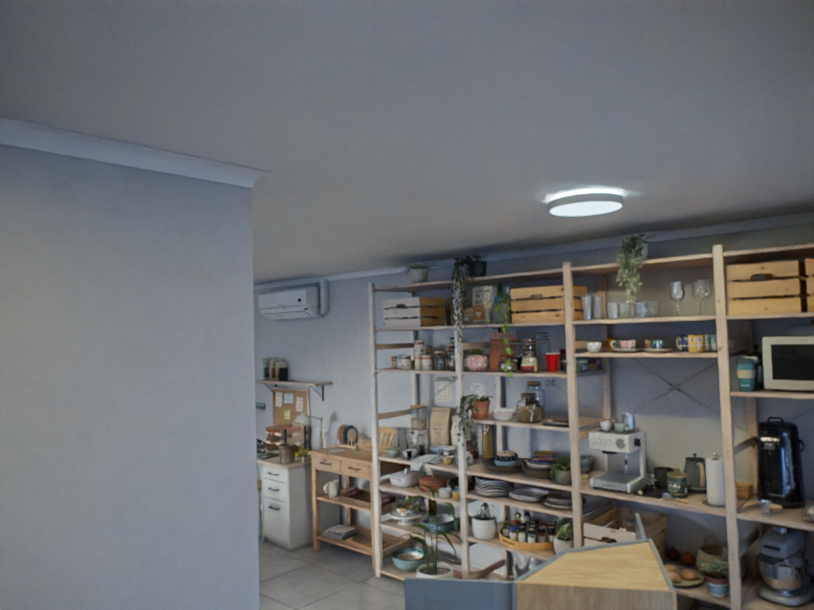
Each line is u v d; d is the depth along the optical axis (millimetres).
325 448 5525
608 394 4020
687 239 3744
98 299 1767
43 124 1629
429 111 1618
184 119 1623
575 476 3665
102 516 1745
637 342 3944
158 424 1877
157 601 1848
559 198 2651
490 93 1508
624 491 3515
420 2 1082
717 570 3359
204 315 2008
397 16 1127
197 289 1994
